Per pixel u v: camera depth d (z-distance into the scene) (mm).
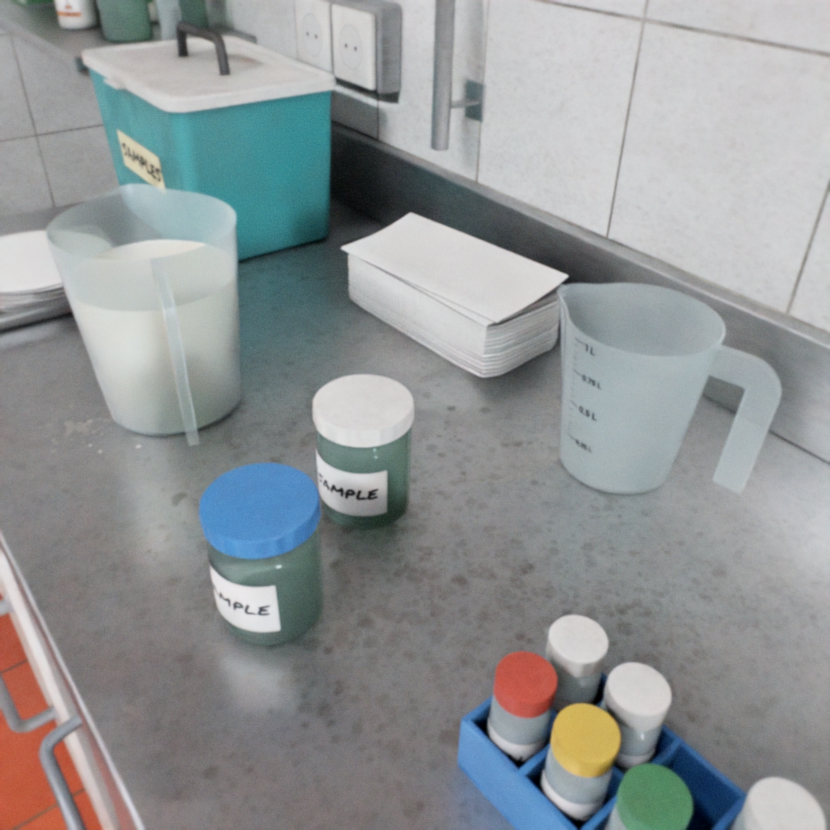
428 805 424
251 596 476
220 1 1269
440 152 962
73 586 544
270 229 974
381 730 459
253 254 978
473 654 504
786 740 458
